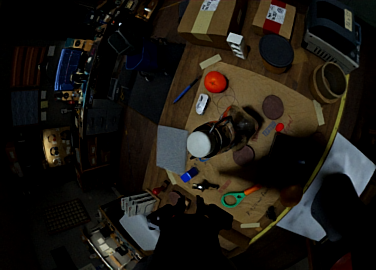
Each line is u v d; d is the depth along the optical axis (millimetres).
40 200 1153
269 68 276
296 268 543
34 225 670
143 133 1862
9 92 524
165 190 548
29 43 524
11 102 588
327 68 154
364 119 332
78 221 1392
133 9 1234
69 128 1784
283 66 214
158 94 1646
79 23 1016
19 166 796
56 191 1622
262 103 327
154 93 1681
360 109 362
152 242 694
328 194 214
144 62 1251
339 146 227
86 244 1118
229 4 228
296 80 257
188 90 449
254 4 260
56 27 740
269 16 211
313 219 270
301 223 305
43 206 1114
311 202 293
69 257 692
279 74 285
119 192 2590
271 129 320
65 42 1051
